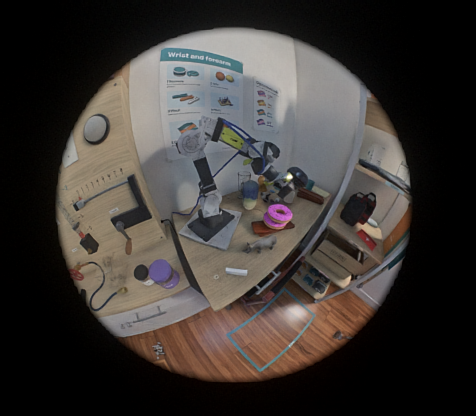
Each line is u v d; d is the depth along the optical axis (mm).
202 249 379
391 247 221
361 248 327
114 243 290
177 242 628
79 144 95
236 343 470
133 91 177
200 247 385
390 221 314
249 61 306
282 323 582
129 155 230
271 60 335
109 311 130
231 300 237
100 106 91
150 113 274
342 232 434
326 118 533
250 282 281
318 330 428
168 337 435
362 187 498
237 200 648
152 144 347
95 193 191
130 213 293
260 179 690
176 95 285
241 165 686
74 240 145
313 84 438
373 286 386
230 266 327
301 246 1192
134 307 190
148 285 267
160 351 289
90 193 177
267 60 329
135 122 256
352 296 556
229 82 354
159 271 255
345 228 454
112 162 201
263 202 629
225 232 429
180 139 240
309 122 666
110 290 197
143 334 374
